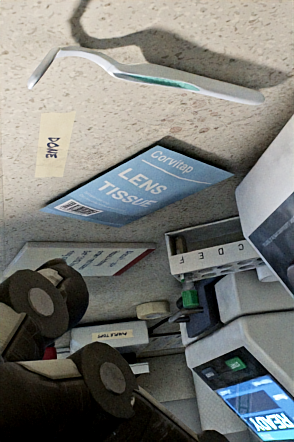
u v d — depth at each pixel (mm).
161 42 327
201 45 334
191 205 574
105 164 462
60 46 318
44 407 96
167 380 1639
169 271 798
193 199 559
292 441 784
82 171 468
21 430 93
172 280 849
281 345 701
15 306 138
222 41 333
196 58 346
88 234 611
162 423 116
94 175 479
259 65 361
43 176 466
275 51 349
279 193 426
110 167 469
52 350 967
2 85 344
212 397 1528
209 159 480
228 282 730
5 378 94
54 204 510
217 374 821
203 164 475
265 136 455
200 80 356
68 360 111
